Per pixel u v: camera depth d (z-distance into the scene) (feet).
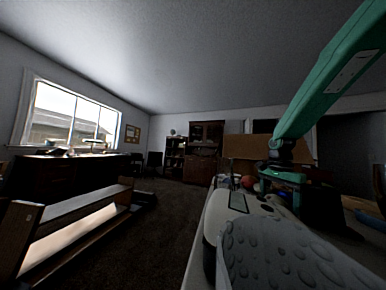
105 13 3.496
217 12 3.165
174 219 3.926
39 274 2.168
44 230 3.505
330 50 0.699
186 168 8.304
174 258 2.596
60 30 4.232
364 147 7.352
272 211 0.542
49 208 2.534
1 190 4.724
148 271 2.355
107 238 3.100
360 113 6.901
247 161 2.667
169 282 2.193
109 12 3.456
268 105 8.135
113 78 6.272
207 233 0.521
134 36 3.939
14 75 4.870
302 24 3.453
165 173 9.428
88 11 3.542
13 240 2.098
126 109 9.152
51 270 2.198
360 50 0.644
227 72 5.120
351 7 3.260
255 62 4.567
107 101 7.735
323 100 0.778
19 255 1.998
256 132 9.434
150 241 3.016
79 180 6.513
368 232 1.049
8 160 4.760
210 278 0.490
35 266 2.148
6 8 4.022
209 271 0.496
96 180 6.856
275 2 3.018
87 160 5.415
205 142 8.342
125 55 4.705
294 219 0.504
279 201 1.003
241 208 0.540
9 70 4.804
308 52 4.231
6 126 4.706
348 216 1.272
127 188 3.672
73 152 5.875
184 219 3.956
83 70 5.981
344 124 8.322
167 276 2.275
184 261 2.553
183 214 4.270
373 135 7.074
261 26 3.438
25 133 5.127
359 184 7.521
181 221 3.841
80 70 6.018
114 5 3.296
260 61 4.521
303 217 1.003
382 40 0.627
